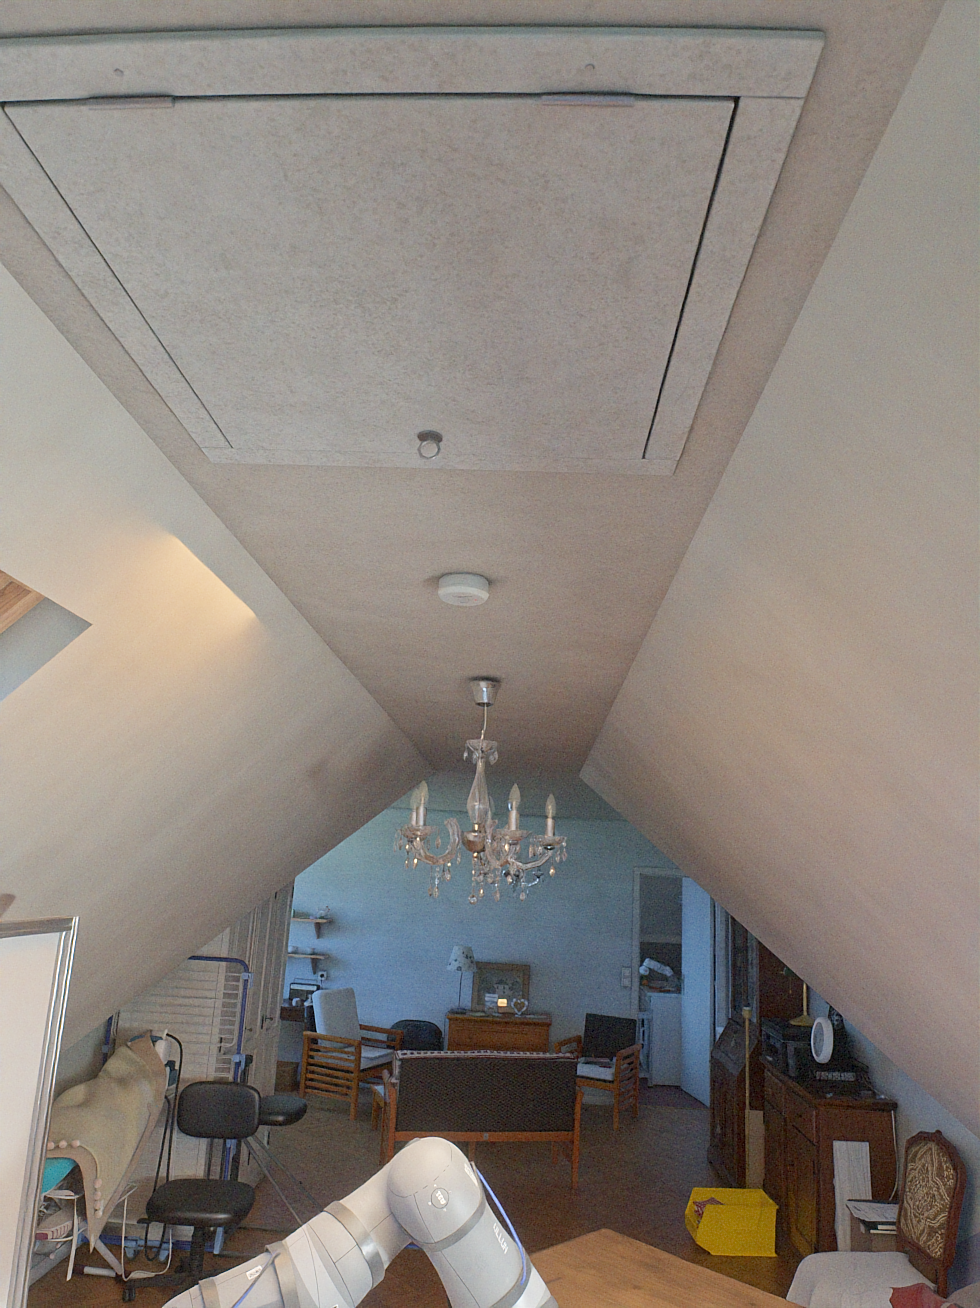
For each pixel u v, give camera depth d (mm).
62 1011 1888
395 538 1584
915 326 787
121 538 1379
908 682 1253
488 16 599
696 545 1513
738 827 2737
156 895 2986
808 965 3423
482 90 646
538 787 5763
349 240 811
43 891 2233
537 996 7880
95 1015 3665
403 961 8013
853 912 2351
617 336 934
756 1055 5553
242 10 602
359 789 4036
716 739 2249
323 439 1199
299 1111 4456
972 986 1972
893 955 2328
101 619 1508
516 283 859
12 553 1223
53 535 1258
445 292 879
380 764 3956
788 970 5132
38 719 1601
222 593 1747
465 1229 1223
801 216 766
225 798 2734
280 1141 6069
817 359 927
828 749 1680
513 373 1016
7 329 949
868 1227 3675
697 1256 4518
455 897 8138
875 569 1119
